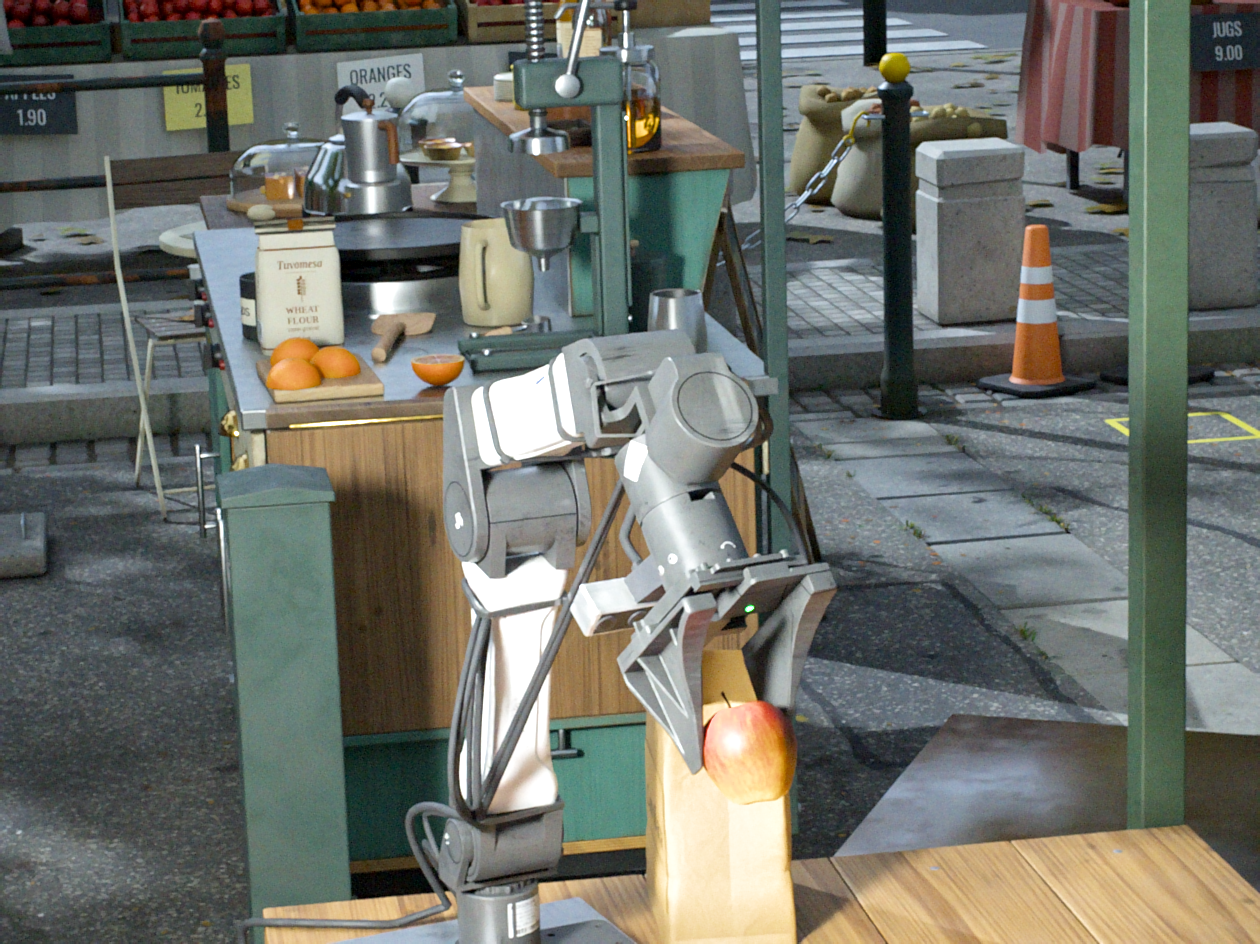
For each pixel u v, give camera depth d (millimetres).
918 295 9316
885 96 8303
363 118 5433
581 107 5186
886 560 7018
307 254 4635
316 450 4246
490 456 2223
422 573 4307
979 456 7994
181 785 5642
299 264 4627
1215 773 4141
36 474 8145
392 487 4275
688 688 1952
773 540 4440
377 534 4285
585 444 2228
